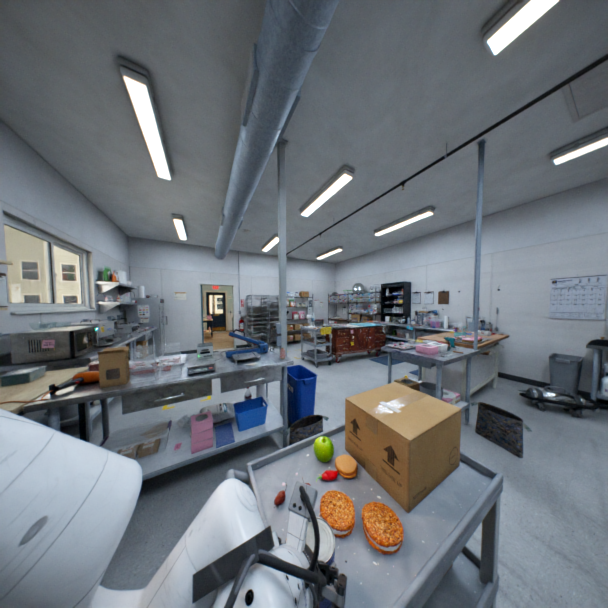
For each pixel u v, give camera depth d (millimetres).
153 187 2748
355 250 5994
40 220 2148
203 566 186
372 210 3450
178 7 1089
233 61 1331
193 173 2460
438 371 1807
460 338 2589
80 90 1506
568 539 1114
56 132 1870
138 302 4384
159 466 1336
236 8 1094
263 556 182
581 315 2779
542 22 1154
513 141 1998
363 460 649
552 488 1421
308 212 3312
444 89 1511
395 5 1085
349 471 614
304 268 7204
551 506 1295
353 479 610
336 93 1536
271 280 6567
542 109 1670
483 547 607
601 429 2084
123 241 4412
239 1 1068
